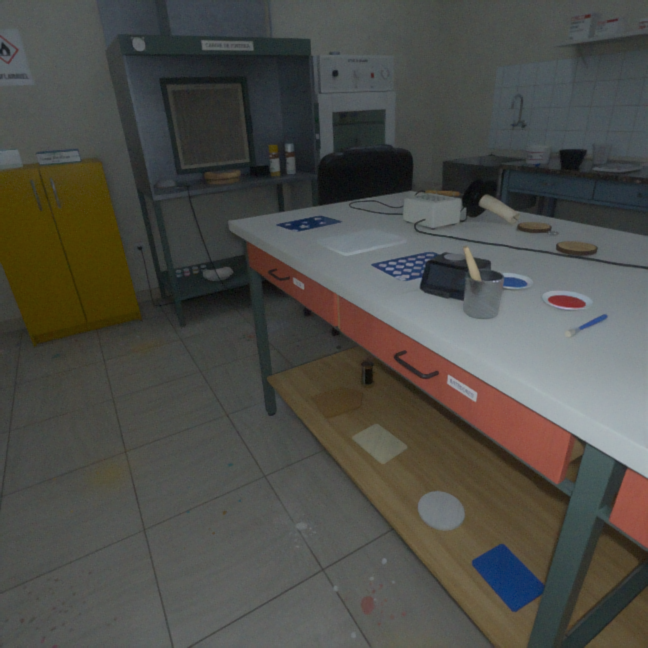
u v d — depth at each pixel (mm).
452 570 1078
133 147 2652
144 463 1769
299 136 3035
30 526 1515
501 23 3270
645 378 614
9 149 2431
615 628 940
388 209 1689
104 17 2580
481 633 1143
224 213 3416
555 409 585
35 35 2483
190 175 3014
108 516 1540
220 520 1504
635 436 511
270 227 1517
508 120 3426
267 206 3575
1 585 1323
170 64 2715
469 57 3587
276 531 1454
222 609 1231
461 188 3318
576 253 1097
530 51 3137
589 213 3077
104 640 1170
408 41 3673
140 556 1393
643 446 496
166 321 2989
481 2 3365
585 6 2755
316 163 2952
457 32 3623
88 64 2654
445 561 1100
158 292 3369
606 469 586
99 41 2640
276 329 2800
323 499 1565
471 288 790
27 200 2430
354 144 3701
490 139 3613
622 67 2664
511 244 1210
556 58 2994
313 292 1225
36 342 2770
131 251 3172
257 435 1892
